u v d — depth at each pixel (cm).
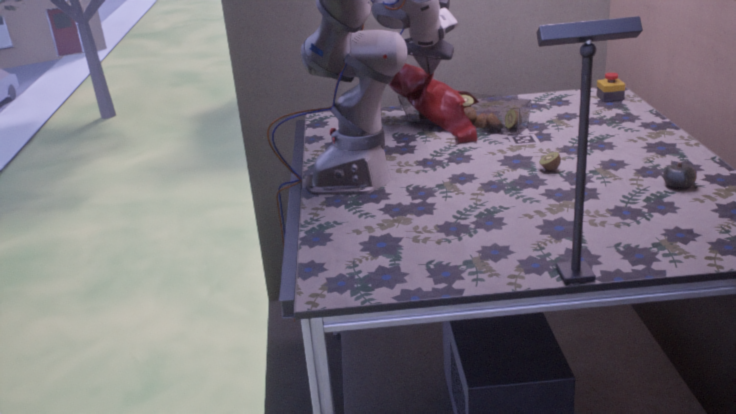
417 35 197.1
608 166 189.0
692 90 218.5
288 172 285.0
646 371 215.2
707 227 156.5
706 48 208.4
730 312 211.2
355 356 231.8
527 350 183.5
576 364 220.4
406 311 141.5
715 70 205.0
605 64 279.4
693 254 147.1
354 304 139.8
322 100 274.2
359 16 165.0
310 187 189.2
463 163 197.9
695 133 219.4
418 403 210.0
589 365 219.5
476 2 264.5
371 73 174.5
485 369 178.1
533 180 184.7
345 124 181.3
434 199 179.0
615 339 229.9
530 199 175.0
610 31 121.9
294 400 250.9
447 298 139.6
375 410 208.7
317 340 143.3
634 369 216.4
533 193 177.9
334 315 139.8
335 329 142.4
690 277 140.7
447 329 202.6
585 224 161.7
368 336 240.9
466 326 194.5
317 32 173.4
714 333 221.4
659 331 258.9
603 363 219.9
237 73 266.7
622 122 216.9
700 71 212.9
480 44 271.2
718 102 205.3
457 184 185.9
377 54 172.7
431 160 201.5
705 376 229.9
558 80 280.2
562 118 223.8
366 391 216.4
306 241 164.3
